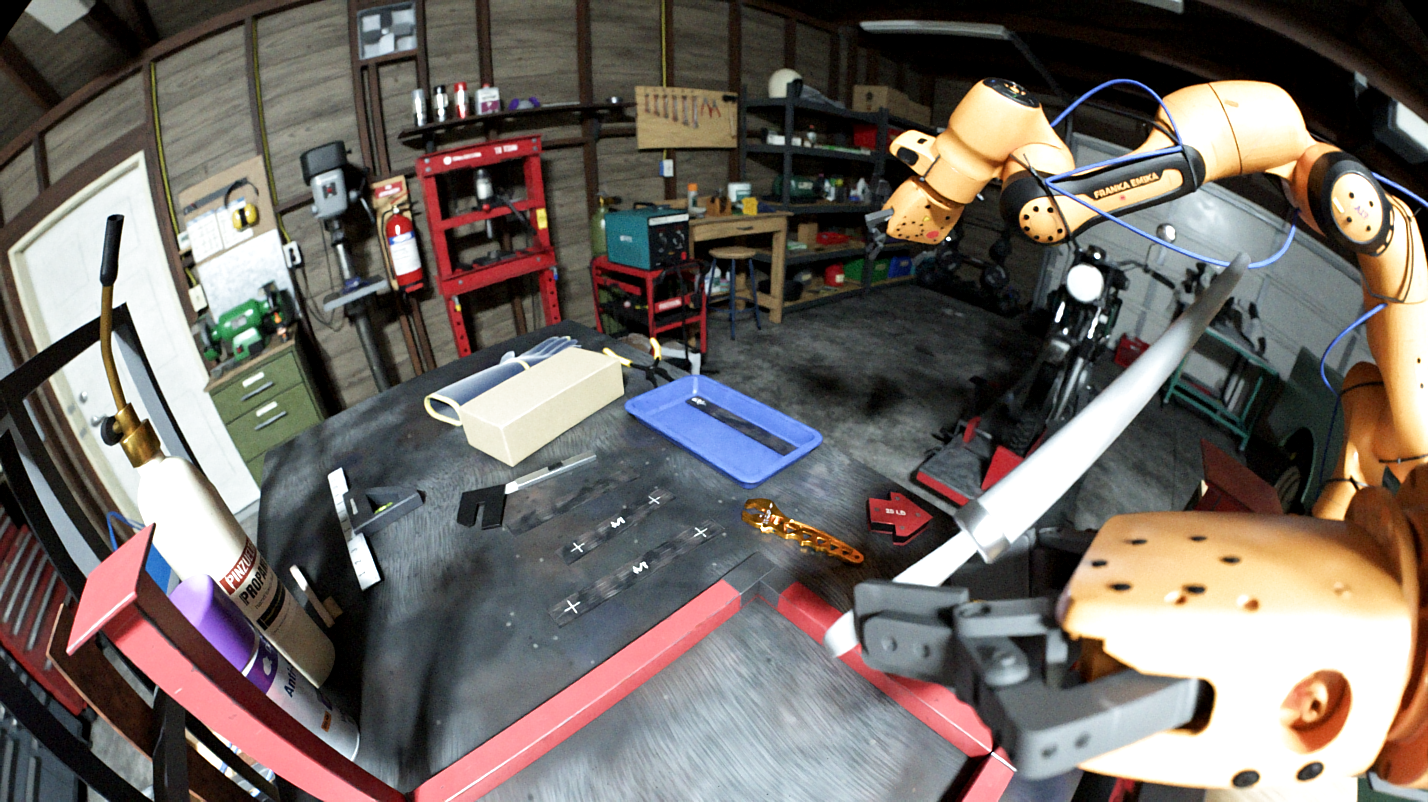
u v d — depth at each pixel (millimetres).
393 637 404
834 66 2876
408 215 1803
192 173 883
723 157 2939
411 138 1622
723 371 2816
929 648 130
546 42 1699
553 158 2215
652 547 499
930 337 3412
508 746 311
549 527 521
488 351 920
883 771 322
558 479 585
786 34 2475
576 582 463
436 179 1800
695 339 3208
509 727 323
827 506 546
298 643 323
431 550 492
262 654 227
